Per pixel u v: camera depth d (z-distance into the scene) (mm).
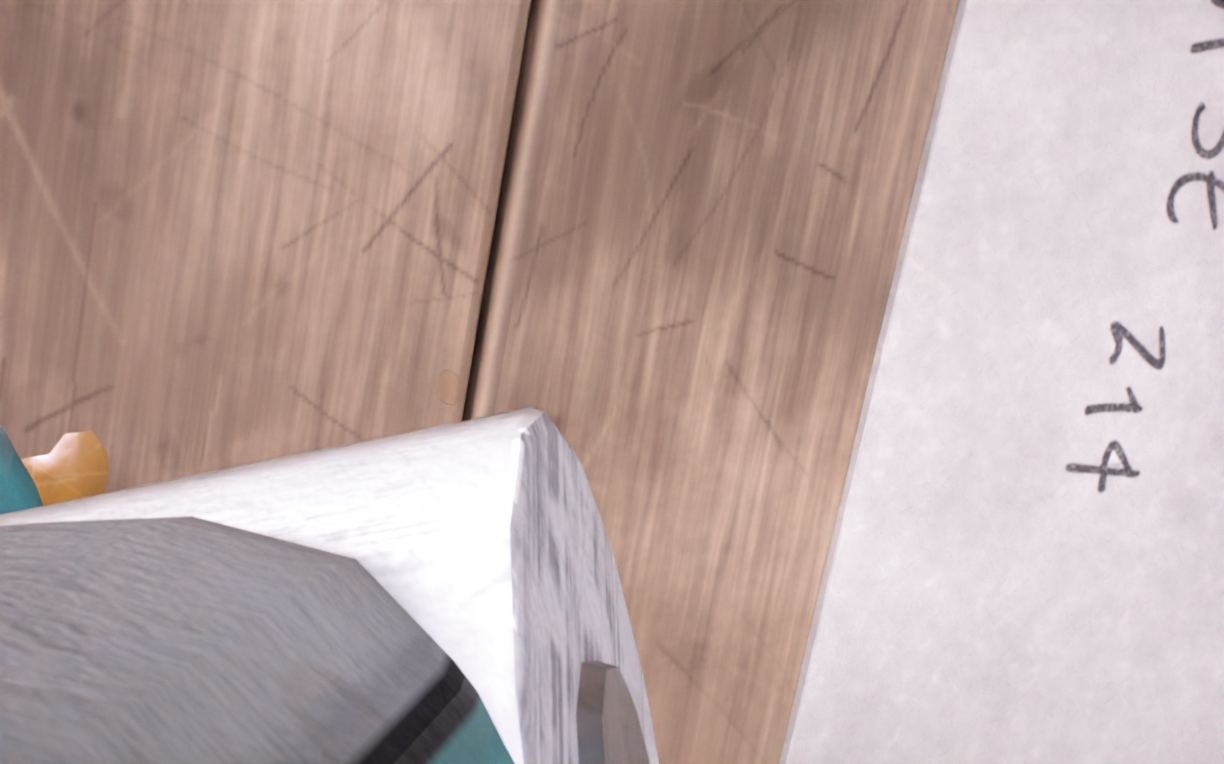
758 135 302
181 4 276
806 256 308
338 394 294
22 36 272
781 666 323
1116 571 333
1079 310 320
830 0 300
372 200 289
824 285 310
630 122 296
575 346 302
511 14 288
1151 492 331
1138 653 337
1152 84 315
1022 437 323
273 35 280
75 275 281
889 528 320
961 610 327
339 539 52
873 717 327
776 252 307
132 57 276
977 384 318
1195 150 319
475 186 292
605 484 308
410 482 53
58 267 280
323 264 289
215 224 284
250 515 54
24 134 275
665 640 317
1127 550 332
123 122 278
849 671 324
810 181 306
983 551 325
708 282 305
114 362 285
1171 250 322
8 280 278
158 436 289
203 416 290
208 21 278
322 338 292
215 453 291
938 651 327
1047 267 317
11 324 280
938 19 305
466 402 304
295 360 291
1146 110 315
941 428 319
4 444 117
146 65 277
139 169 280
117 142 278
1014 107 309
